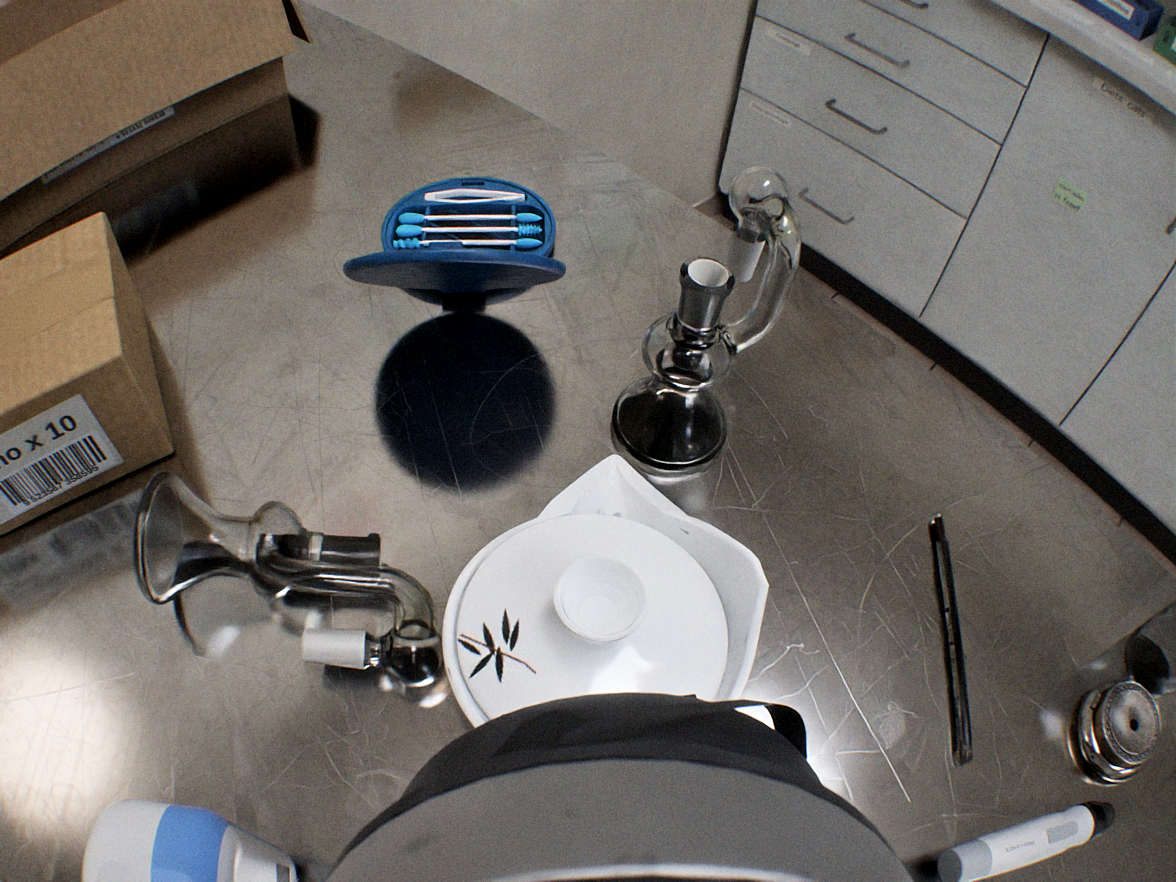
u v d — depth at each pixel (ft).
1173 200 3.207
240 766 0.799
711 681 0.727
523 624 0.737
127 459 0.996
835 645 0.961
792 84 4.812
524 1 3.340
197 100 1.508
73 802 0.727
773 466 1.127
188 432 1.078
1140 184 3.332
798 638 0.964
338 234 1.372
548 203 1.466
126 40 1.223
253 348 1.188
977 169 4.154
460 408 1.146
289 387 1.145
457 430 1.121
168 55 1.307
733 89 5.249
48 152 1.201
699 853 0.174
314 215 1.405
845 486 1.116
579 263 1.362
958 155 4.200
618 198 1.493
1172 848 0.763
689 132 5.224
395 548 0.998
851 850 0.196
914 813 0.824
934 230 4.667
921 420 1.208
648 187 1.526
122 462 0.992
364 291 1.283
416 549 1.000
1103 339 4.073
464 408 1.146
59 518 0.963
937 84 4.008
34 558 0.919
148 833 0.345
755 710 0.902
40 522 0.955
